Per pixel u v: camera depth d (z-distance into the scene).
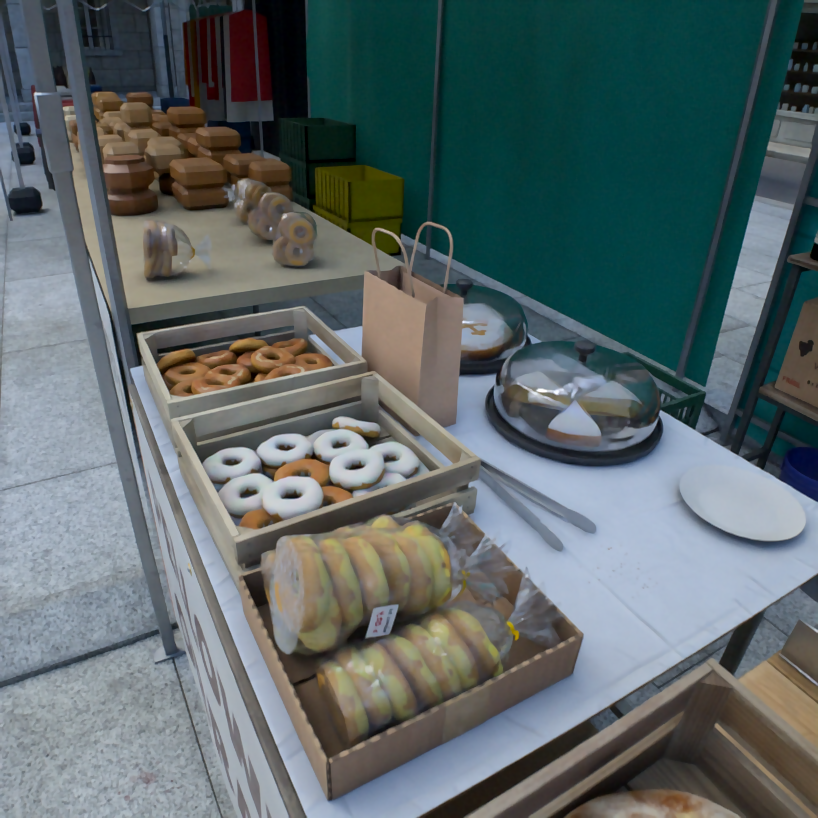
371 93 4.584
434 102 3.819
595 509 0.851
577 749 0.426
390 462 0.883
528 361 1.019
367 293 1.026
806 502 0.878
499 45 3.315
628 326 2.969
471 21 3.448
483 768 0.531
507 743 0.552
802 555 0.779
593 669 0.625
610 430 1.017
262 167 2.316
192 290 1.545
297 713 0.523
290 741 0.546
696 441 1.014
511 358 1.055
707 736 0.506
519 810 0.404
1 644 1.486
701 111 2.397
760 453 2.295
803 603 1.790
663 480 0.915
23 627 1.520
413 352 0.941
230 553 0.706
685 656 0.640
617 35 2.556
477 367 1.194
